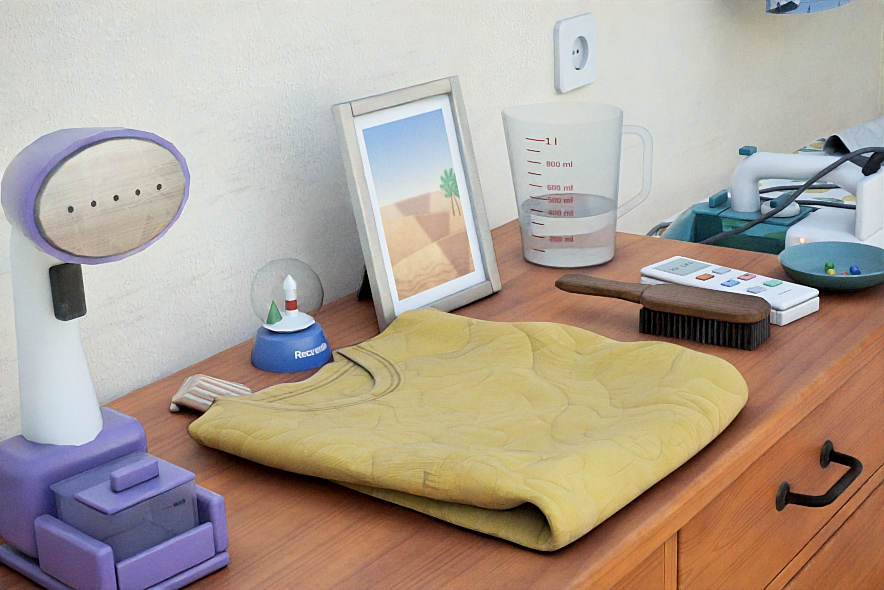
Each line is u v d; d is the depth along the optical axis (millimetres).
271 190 1379
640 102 1944
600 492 972
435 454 992
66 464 931
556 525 937
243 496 1047
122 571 887
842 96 2538
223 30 1295
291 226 1410
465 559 949
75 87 1171
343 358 1273
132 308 1258
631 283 1348
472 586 917
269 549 972
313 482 1064
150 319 1277
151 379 1289
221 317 1350
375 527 995
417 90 1369
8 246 1141
